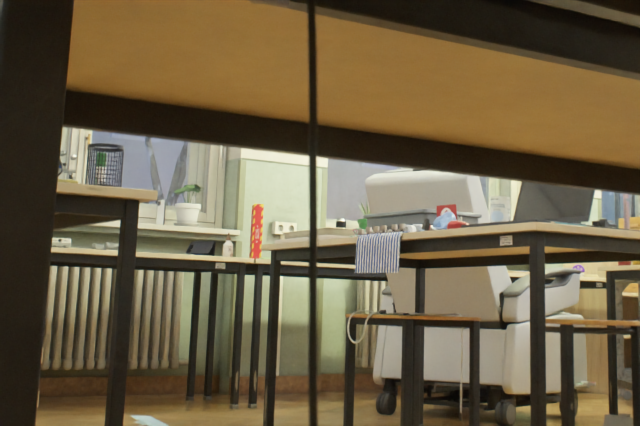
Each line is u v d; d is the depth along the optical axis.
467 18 0.785
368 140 1.428
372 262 3.541
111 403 2.290
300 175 6.518
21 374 0.446
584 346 5.244
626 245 3.169
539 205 3.338
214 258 5.195
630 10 0.711
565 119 1.309
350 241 3.694
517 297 4.761
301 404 5.484
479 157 1.532
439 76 1.092
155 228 5.891
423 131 1.419
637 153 1.559
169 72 1.105
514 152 1.573
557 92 1.155
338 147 1.399
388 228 4.371
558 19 0.838
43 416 4.561
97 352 5.680
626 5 0.709
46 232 0.462
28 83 0.468
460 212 4.268
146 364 5.774
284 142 1.354
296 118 1.347
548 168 1.605
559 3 0.692
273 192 6.392
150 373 5.920
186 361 5.947
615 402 5.083
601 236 3.108
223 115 1.312
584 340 5.252
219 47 0.995
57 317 5.562
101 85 1.177
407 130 1.414
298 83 1.142
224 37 0.958
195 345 5.633
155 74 1.116
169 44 0.988
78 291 5.715
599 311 6.944
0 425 0.438
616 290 6.583
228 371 6.046
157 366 5.810
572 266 7.204
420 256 4.379
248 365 6.111
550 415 5.210
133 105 1.247
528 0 0.824
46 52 0.475
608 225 3.184
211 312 5.715
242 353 6.102
